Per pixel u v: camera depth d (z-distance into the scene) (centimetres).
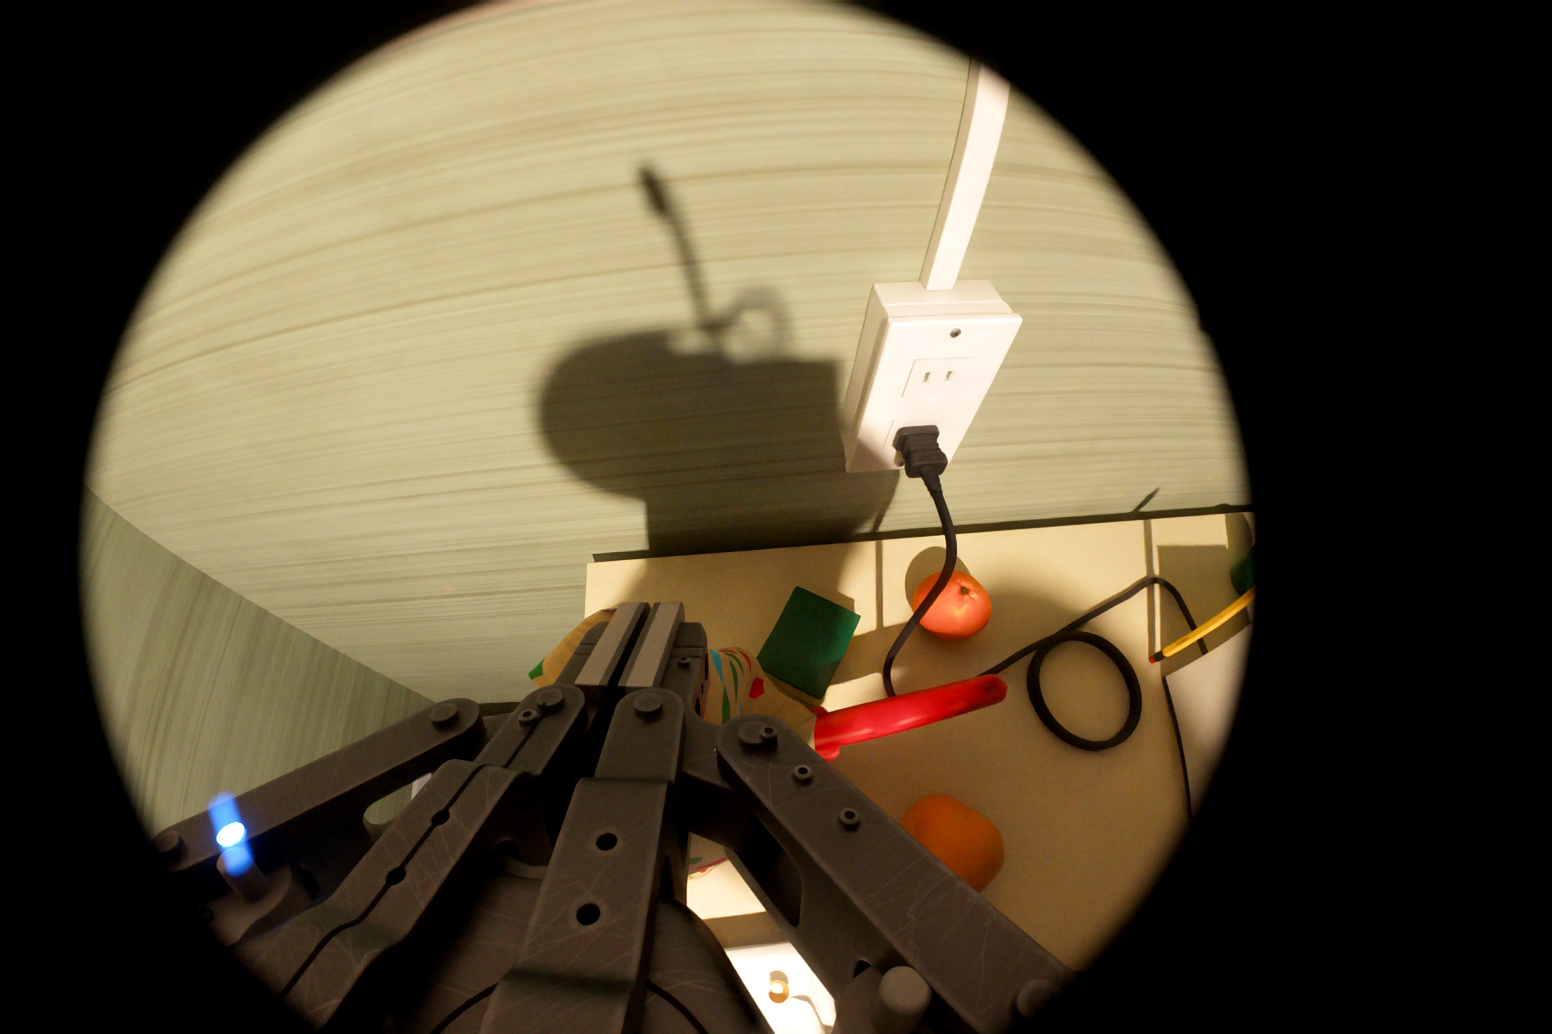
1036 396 33.8
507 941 5.2
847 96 18.7
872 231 24.1
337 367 30.0
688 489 42.4
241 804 7.1
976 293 25.4
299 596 57.8
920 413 29.8
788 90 18.6
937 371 26.9
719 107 19.2
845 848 5.8
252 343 27.7
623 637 11.1
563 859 5.6
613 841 5.9
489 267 25.3
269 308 25.9
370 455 37.3
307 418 33.5
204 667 50.9
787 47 17.1
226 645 54.3
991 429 36.8
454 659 78.3
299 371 30.0
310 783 7.5
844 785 6.7
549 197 22.4
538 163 21.0
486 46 16.6
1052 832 33.4
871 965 5.2
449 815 6.4
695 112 19.4
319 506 42.5
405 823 6.1
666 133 20.1
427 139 19.6
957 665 40.3
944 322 24.2
